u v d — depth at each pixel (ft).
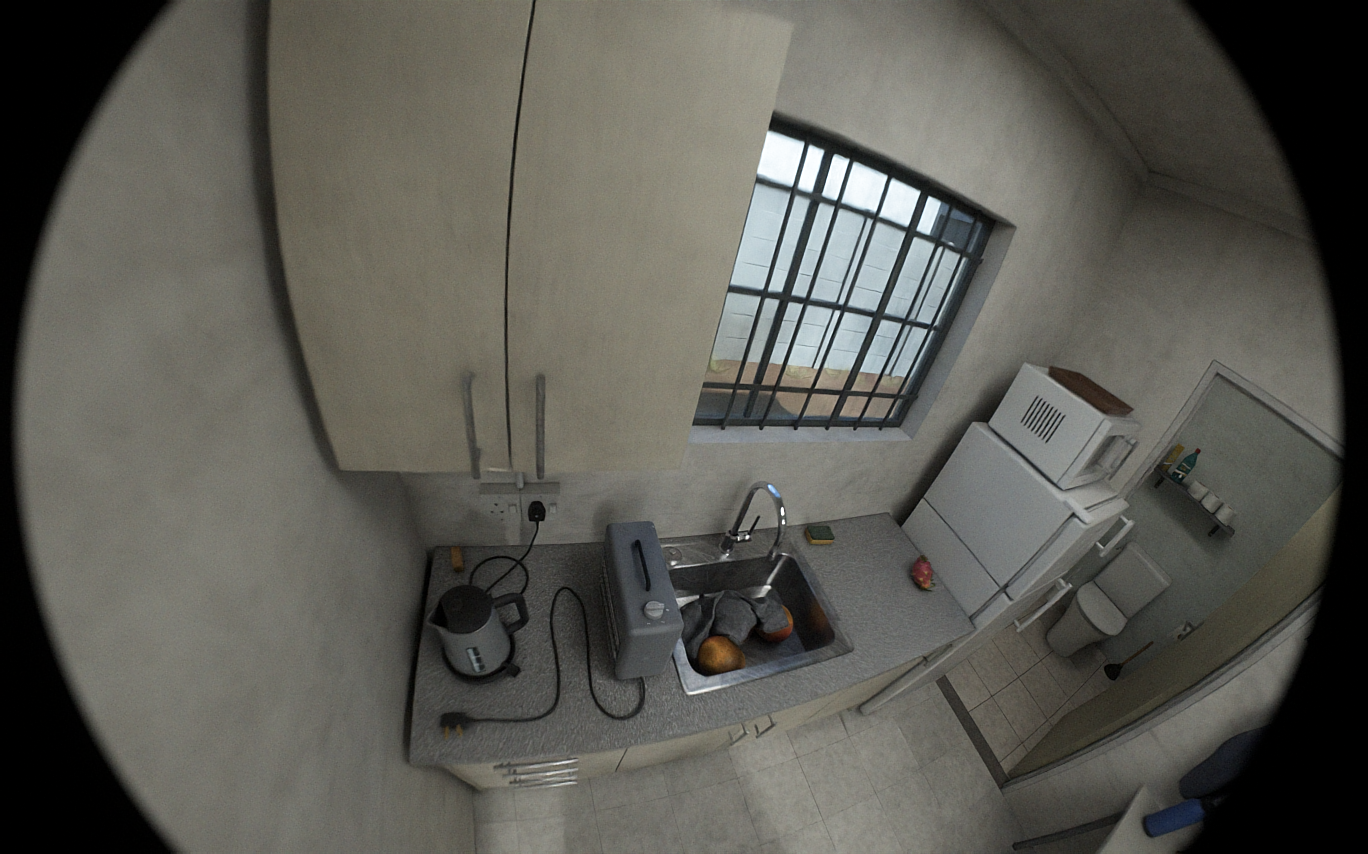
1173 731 2.303
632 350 1.764
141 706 0.462
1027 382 3.540
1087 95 2.148
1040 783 3.663
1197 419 5.131
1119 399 3.351
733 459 3.779
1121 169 2.798
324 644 1.511
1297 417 1.657
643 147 1.279
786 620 3.739
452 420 1.722
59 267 0.331
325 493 1.724
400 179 1.109
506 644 2.694
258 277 1.103
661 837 3.678
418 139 1.053
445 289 1.388
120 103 0.354
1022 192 2.770
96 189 0.375
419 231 1.235
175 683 0.600
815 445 3.976
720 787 4.321
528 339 1.606
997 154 2.506
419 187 1.147
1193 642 3.073
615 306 1.624
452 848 2.460
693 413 2.060
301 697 1.213
